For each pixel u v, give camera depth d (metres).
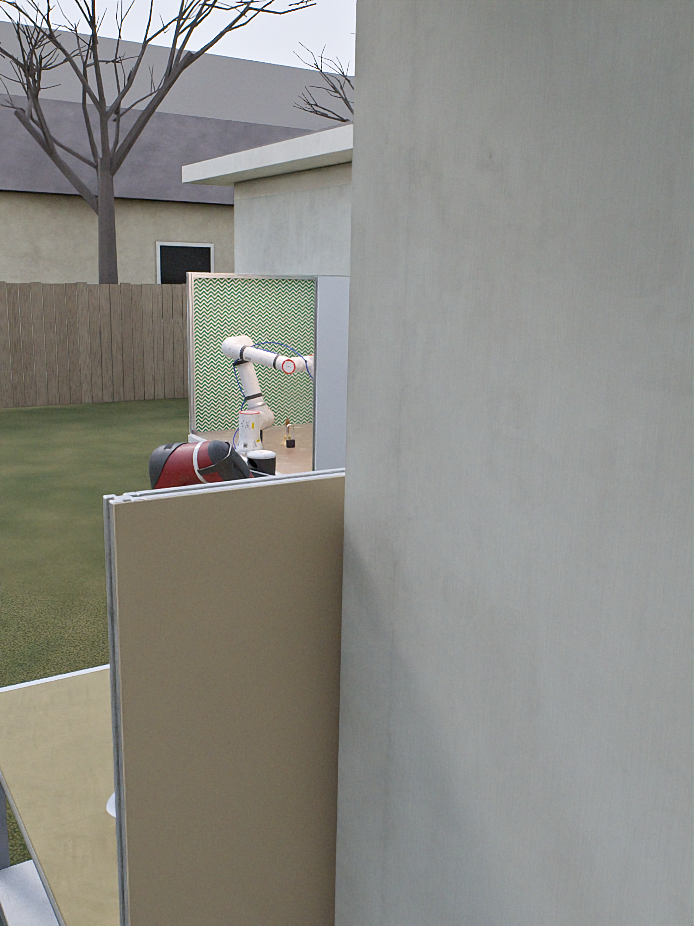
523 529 0.837
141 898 1.132
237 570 1.110
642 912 0.752
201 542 1.075
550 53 0.750
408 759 1.053
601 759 0.777
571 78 0.732
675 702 0.701
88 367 11.594
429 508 0.966
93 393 11.698
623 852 0.765
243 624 1.131
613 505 0.737
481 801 0.935
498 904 0.927
